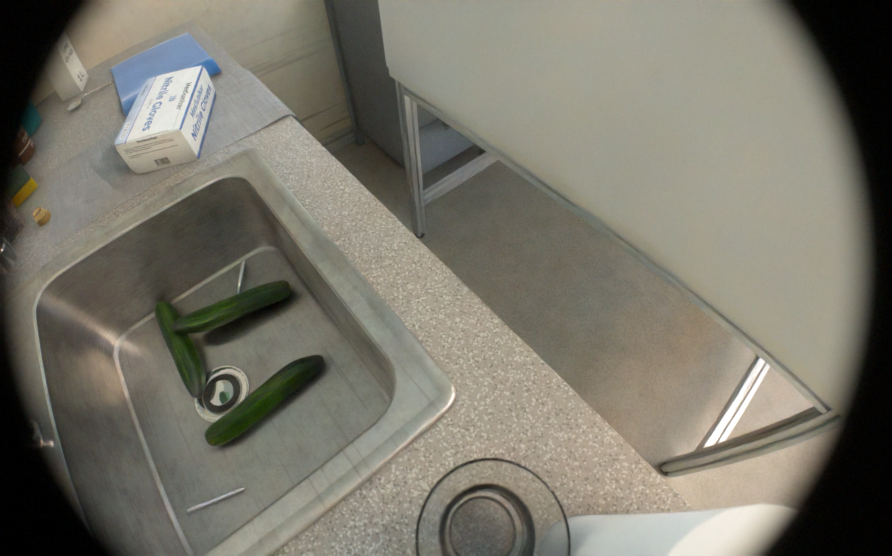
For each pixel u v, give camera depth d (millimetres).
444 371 407
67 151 662
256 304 618
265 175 583
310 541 319
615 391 1268
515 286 1512
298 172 589
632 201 658
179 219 582
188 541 448
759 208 483
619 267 1549
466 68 799
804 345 520
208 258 660
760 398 1221
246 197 624
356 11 1333
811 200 418
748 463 1104
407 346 420
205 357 598
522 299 1478
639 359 1328
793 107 382
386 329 434
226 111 692
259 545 314
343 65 1647
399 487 345
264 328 626
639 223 673
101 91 786
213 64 762
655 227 649
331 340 612
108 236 526
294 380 546
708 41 421
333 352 600
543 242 1630
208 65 758
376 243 506
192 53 832
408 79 995
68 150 663
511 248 1617
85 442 406
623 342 1367
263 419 543
